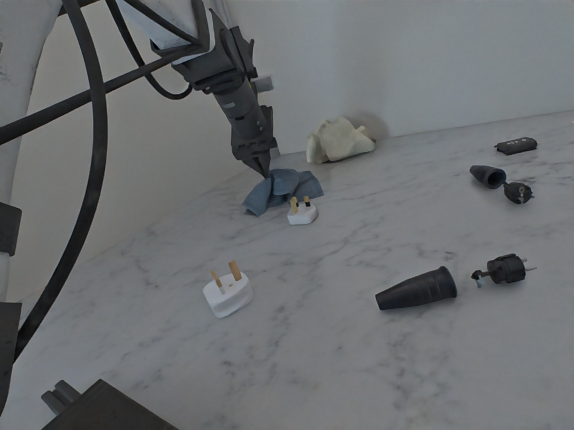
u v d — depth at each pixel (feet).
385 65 2.517
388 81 2.560
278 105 3.201
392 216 1.443
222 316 1.119
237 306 1.135
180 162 2.700
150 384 0.930
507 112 2.240
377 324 0.890
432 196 1.508
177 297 1.343
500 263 0.863
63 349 1.231
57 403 0.868
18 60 0.561
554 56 1.974
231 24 3.032
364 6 2.400
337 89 2.810
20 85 0.558
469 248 1.074
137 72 0.803
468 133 2.234
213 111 2.984
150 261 1.791
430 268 1.040
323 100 2.927
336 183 2.078
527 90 2.124
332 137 2.493
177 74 2.676
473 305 0.850
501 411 0.599
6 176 0.514
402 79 2.500
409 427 0.623
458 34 2.180
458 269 0.996
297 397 0.755
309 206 1.687
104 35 2.208
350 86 2.738
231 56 1.384
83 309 1.492
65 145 2.021
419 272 1.039
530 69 2.065
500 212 1.216
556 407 0.576
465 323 0.806
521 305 0.804
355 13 2.454
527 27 1.977
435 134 2.450
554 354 0.666
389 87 2.578
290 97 3.089
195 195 2.821
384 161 2.206
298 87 2.996
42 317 0.492
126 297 1.477
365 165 2.248
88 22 2.124
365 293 1.023
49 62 1.949
